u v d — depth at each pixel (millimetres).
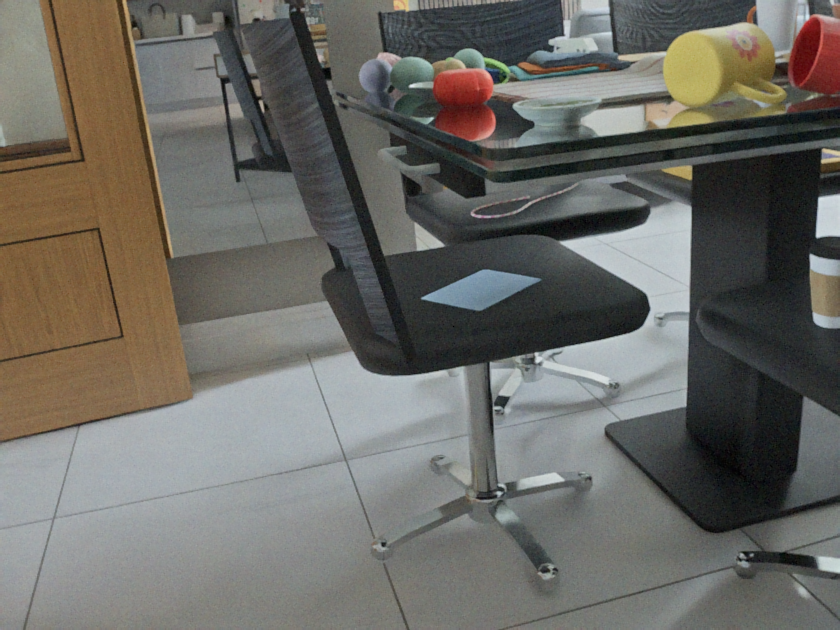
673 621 1216
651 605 1253
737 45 905
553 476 1540
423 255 1496
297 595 1353
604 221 1690
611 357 2133
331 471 1721
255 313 2283
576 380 1950
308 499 1627
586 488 1549
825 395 917
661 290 2572
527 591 1312
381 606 1310
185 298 2226
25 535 1587
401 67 1373
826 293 1004
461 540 1456
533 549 1344
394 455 1761
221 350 2279
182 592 1385
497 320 1156
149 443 1911
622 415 1834
